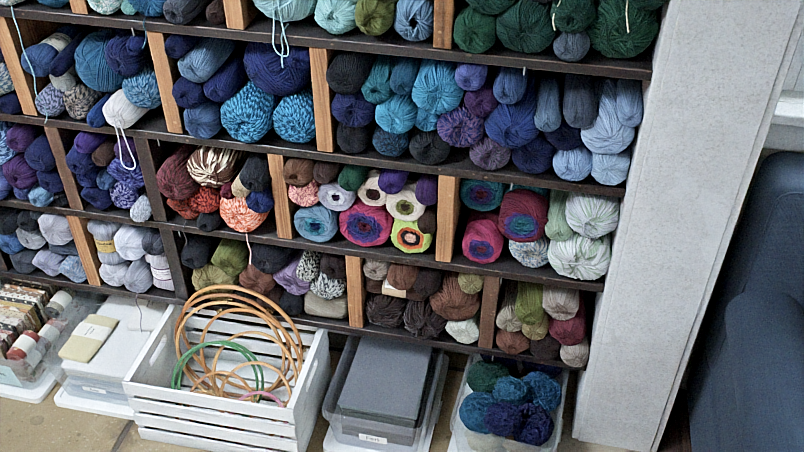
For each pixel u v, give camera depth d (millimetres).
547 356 1971
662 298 1765
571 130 1580
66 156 1906
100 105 1819
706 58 1401
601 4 1433
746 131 1471
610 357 1915
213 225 1934
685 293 1742
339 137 1715
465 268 1863
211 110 1747
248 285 2072
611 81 1664
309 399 2077
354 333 2092
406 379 2111
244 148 1782
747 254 1724
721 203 1579
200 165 1837
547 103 1570
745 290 1763
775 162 1668
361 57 1612
